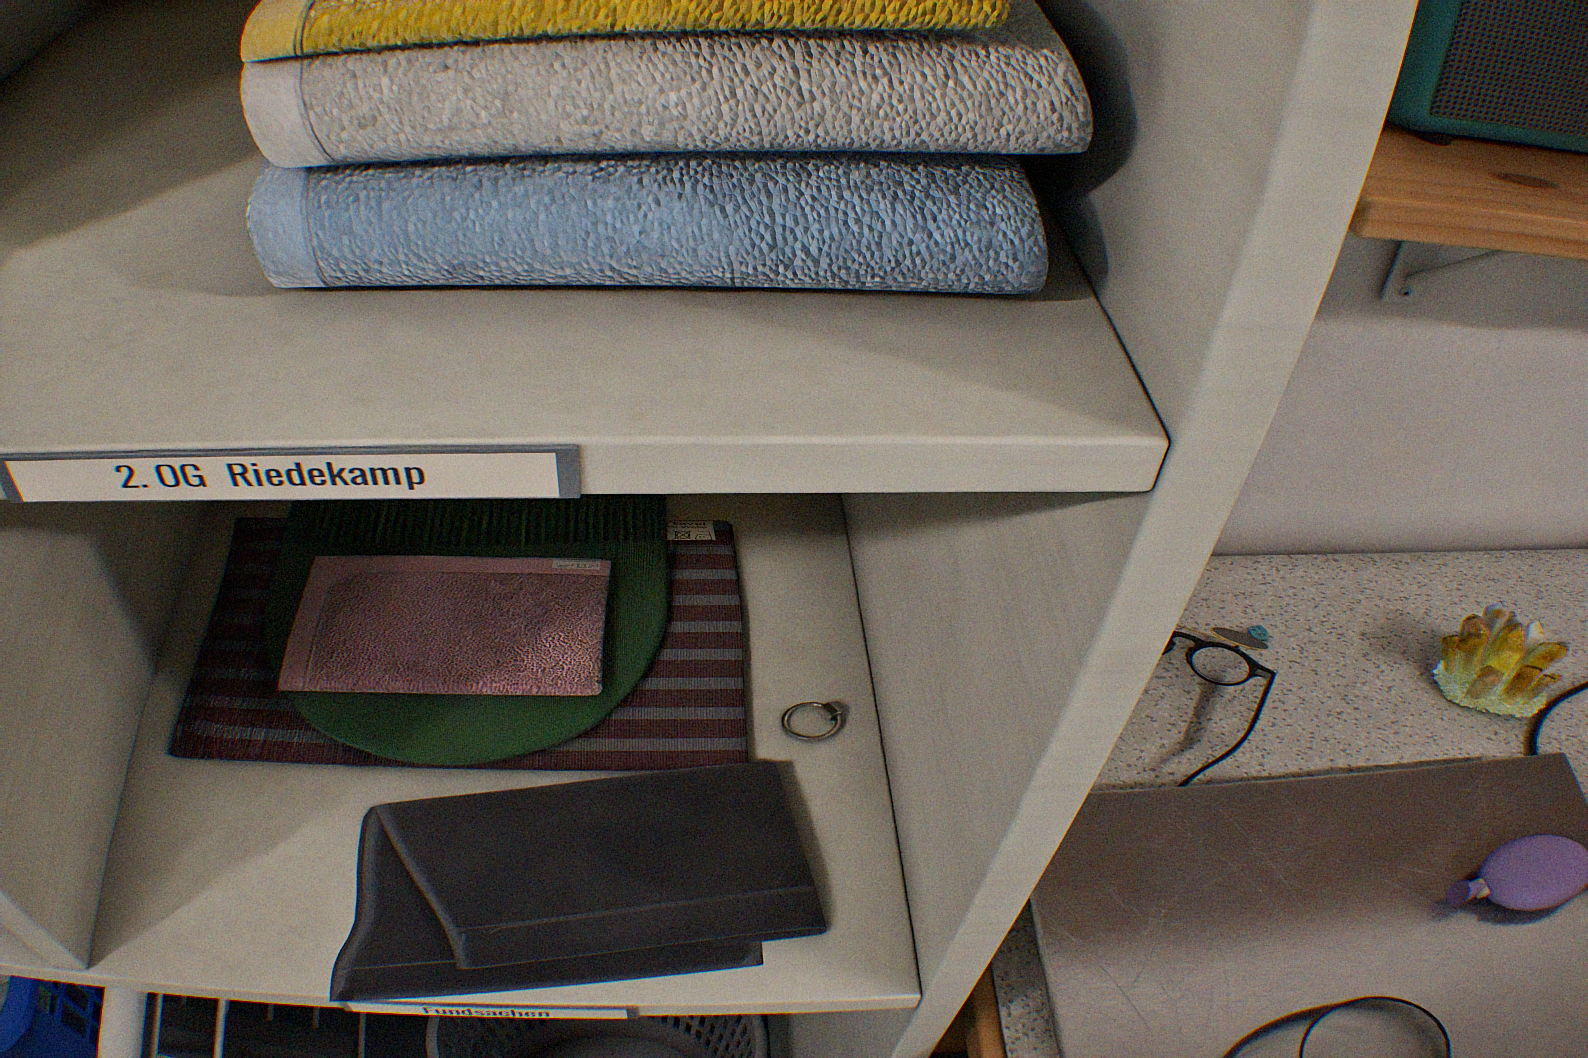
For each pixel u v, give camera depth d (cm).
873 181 29.5
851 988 55.2
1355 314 75.2
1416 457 85.6
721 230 29.2
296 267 29.4
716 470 28.1
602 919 56.0
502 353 29.5
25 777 49.6
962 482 28.8
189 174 36.7
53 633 54.1
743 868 58.7
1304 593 89.1
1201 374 26.7
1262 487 87.1
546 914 56.0
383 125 26.6
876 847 61.4
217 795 61.2
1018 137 28.1
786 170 29.5
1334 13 19.8
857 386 29.1
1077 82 27.3
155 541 67.9
